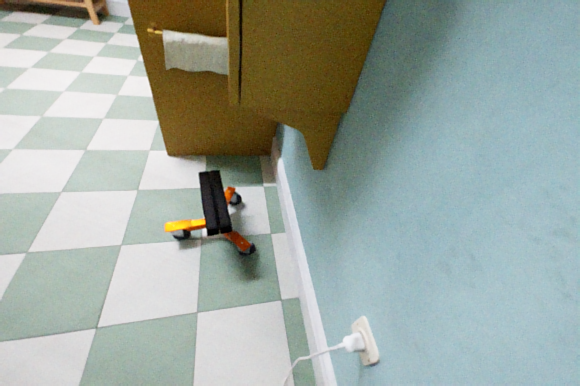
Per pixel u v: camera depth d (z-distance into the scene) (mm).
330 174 681
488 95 261
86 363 728
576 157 196
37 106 1466
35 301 809
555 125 208
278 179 1307
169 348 787
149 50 993
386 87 429
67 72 1773
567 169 201
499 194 253
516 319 241
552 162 210
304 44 444
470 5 277
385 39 427
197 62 984
